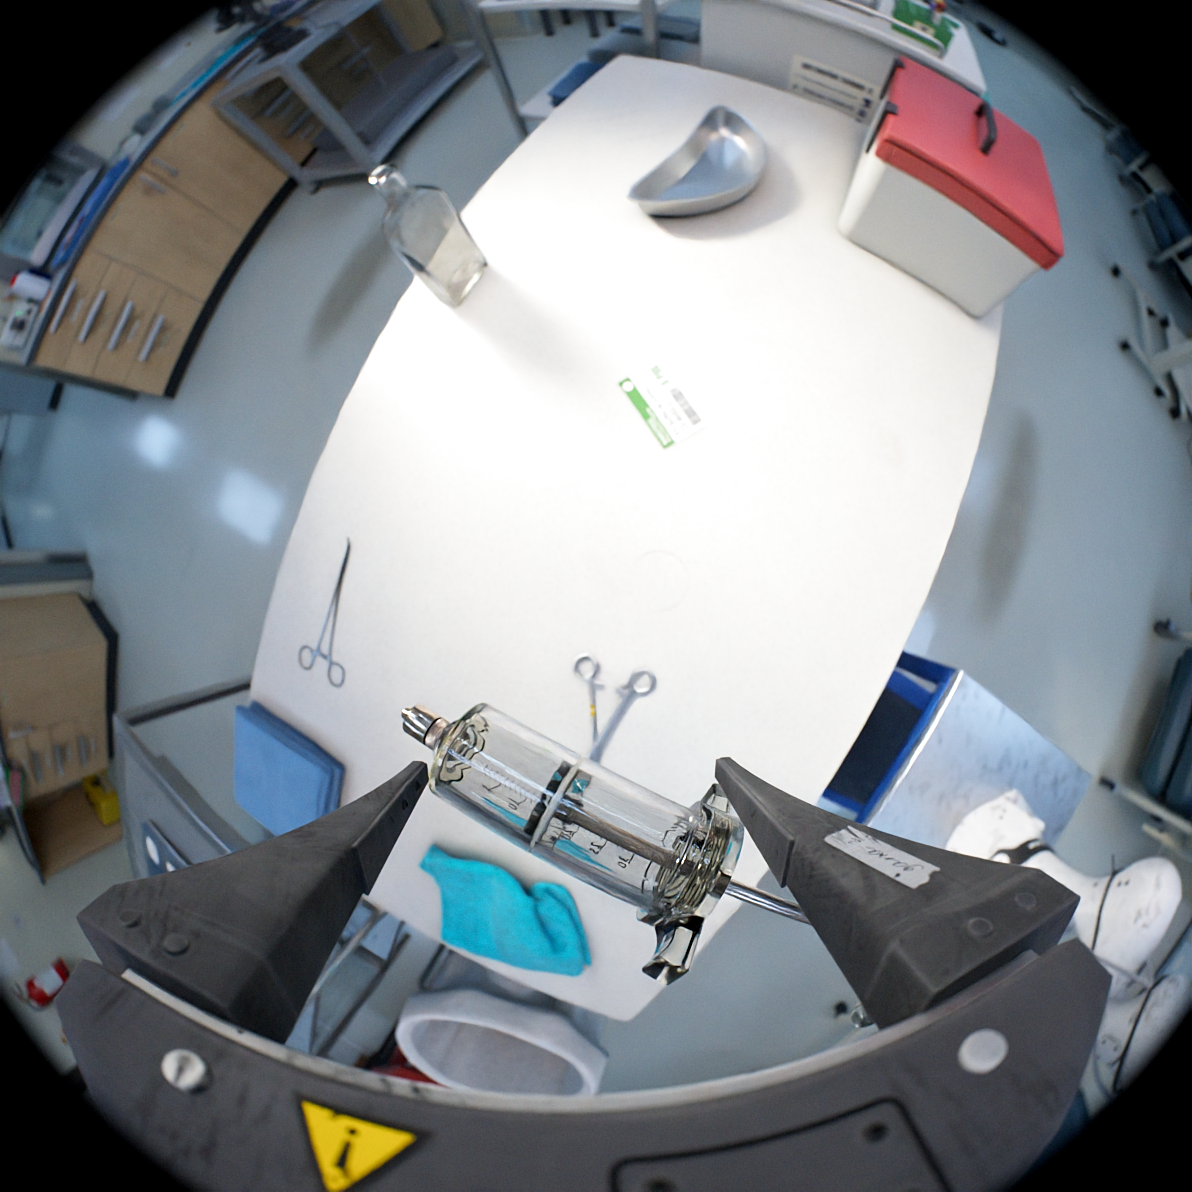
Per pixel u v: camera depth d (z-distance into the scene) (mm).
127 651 1524
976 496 1065
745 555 445
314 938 54
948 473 409
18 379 1069
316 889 60
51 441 1644
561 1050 488
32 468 1737
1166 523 899
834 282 405
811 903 70
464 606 482
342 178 1215
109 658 1490
